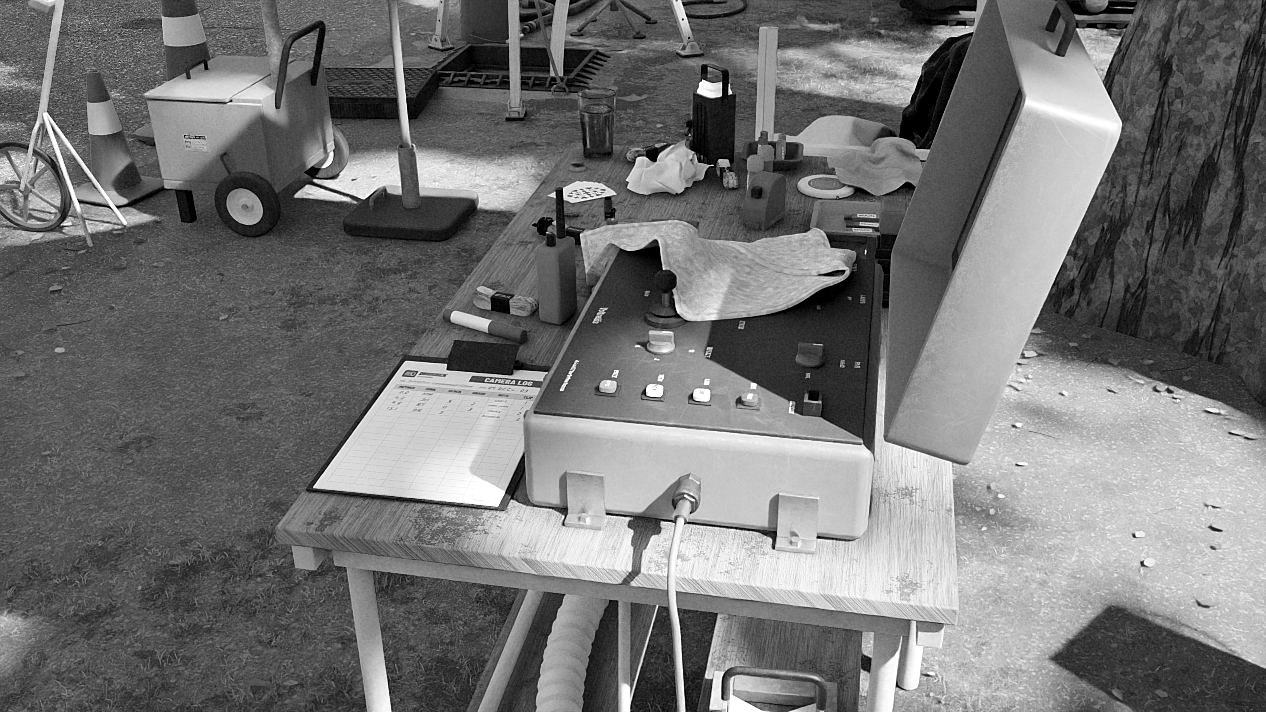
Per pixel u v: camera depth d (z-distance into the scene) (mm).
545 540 1270
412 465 1388
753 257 1579
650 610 1990
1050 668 2241
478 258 3930
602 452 1265
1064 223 1058
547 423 1266
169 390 3194
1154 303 3333
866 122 4694
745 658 1888
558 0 6038
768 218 2002
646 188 2155
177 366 3310
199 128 4021
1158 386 3136
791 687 1794
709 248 1539
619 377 1332
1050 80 1083
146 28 6812
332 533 1286
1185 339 3307
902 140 2191
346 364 3308
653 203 2121
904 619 1235
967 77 1482
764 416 1255
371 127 5164
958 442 1176
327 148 4450
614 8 6597
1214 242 3199
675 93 5558
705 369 1345
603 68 5924
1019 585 2451
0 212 4165
